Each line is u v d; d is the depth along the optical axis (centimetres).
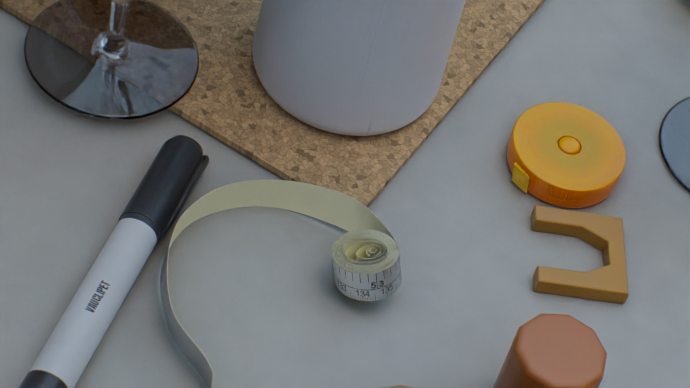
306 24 76.7
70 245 75.1
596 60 87.6
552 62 87.0
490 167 82.1
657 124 85.8
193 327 73.8
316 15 76.1
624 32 89.2
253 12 84.6
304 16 76.6
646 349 77.4
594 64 87.4
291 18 77.3
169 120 80.3
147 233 74.3
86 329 70.8
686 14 90.8
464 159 82.1
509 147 82.0
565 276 78.0
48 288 73.6
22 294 73.2
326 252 77.4
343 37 76.2
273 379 73.0
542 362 70.3
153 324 73.5
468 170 81.8
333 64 77.4
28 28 82.0
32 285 73.6
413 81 78.9
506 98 85.0
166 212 75.3
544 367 70.2
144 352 72.6
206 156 77.7
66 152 78.1
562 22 88.8
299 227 77.9
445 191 80.7
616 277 78.5
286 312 75.1
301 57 78.0
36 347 71.8
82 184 77.2
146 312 73.8
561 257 79.7
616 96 86.4
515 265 78.9
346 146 80.6
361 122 79.8
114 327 73.1
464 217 80.0
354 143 80.8
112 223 76.2
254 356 73.5
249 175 79.2
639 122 85.6
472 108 84.2
